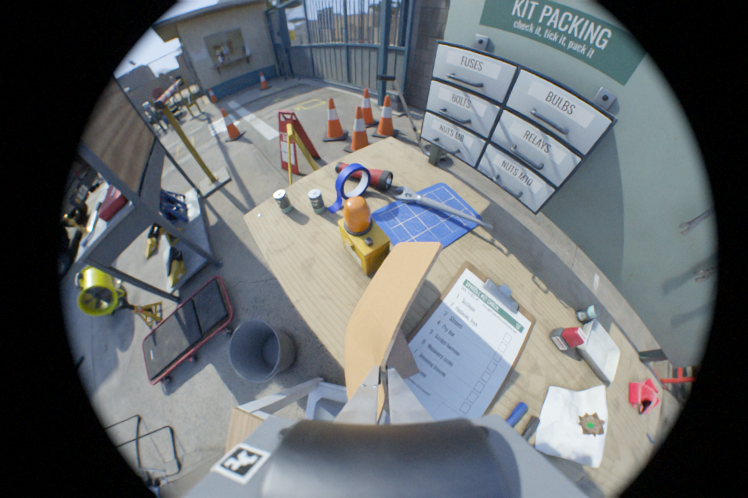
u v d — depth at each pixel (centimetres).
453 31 24.6
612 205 24.1
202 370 83.6
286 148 153.8
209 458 48.3
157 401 64.7
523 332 34.7
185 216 129.3
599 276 137.2
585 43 11.9
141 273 107.2
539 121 19.7
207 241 118.7
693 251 12.3
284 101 291.6
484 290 39.1
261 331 92.4
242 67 352.4
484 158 31.2
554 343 33.6
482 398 28.5
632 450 16.8
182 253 111.0
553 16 12.1
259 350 93.4
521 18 15.5
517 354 32.5
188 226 123.9
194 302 97.4
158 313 94.5
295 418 80.5
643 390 22.9
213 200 153.0
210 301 96.3
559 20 12.0
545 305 38.3
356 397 10.2
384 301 20.8
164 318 93.9
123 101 46.3
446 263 42.2
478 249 44.6
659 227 17.3
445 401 28.4
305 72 352.0
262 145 201.9
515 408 26.8
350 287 38.3
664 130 10.2
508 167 28.6
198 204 137.0
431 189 53.1
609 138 18.6
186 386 75.9
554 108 16.9
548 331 35.2
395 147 63.7
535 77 15.9
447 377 30.6
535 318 36.3
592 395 23.6
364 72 257.3
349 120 235.1
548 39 15.4
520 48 19.7
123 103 46.3
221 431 68.0
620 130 16.3
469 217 43.7
